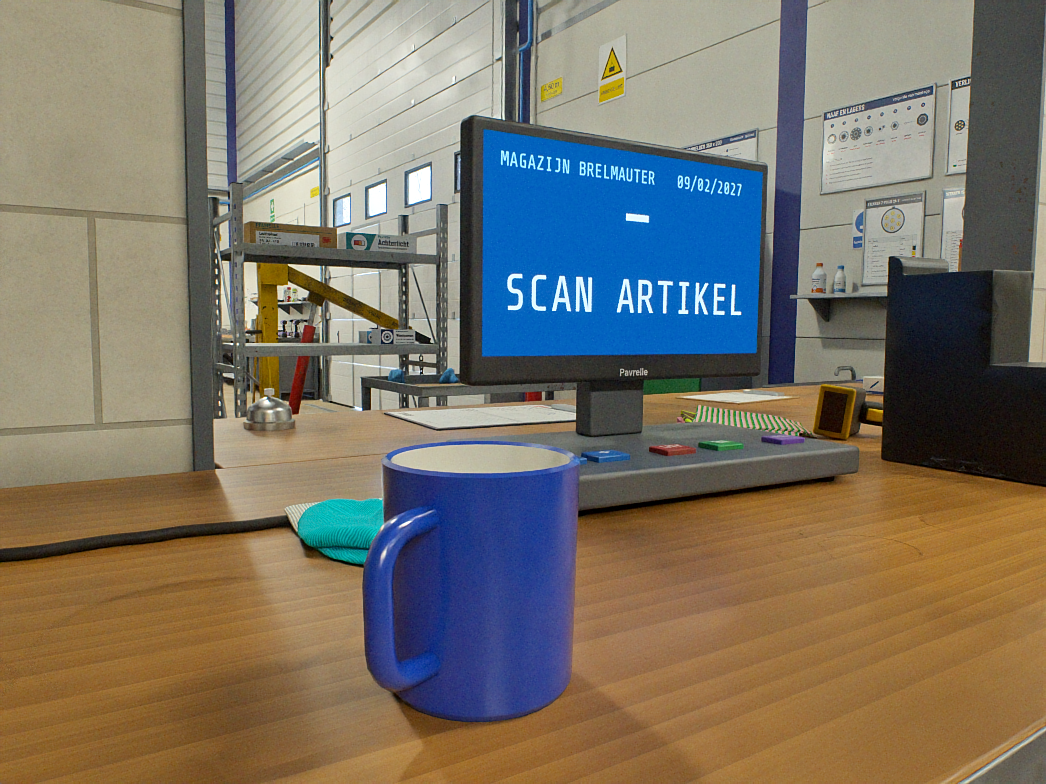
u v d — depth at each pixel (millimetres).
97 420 719
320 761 260
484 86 6833
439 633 284
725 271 821
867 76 3849
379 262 4047
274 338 4553
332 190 10169
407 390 2428
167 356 749
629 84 5333
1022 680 323
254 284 13923
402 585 292
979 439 777
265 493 670
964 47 3446
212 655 342
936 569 474
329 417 1221
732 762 261
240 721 285
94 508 608
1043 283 1796
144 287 732
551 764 260
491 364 690
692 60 4833
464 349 687
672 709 298
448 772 254
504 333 694
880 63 3787
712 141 4719
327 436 1014
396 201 8491
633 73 5294
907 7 3658
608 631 375
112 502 629
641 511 620
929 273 810
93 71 694
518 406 1384
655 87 5120
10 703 295
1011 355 787
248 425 1068
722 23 4616
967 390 784
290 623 380
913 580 453
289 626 376
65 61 681
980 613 400
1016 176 1758
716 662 340
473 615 280
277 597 416
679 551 510
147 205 728
